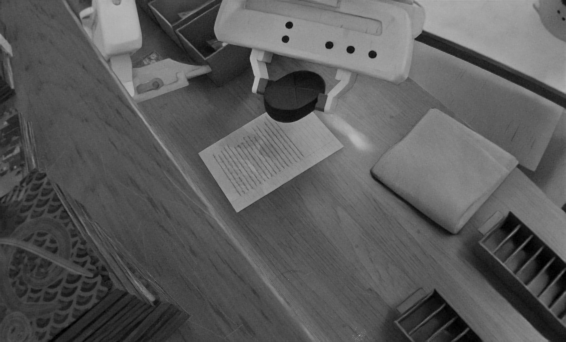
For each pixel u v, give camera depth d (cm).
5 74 23.9
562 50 82.8
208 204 18.5
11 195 13.4
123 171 20.1
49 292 11.4
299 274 60.7
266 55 47.3
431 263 57.7
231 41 47.1
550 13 83.0
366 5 41.3
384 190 63.7
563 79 79.7
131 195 19.4
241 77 78.2
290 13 44.5
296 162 68.4
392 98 70.3
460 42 88.3
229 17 46.7
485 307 53.5
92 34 54.8
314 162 67.8
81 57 24.5
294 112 45.2
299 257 61.7
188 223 18.2
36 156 21.3
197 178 70.6
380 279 58.2
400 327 50.9
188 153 73.1
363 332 55.5
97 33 45.7
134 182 19.7
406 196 61.1
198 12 78.4
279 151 69.8
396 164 62.4
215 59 72.9
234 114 74.8
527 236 54.2
